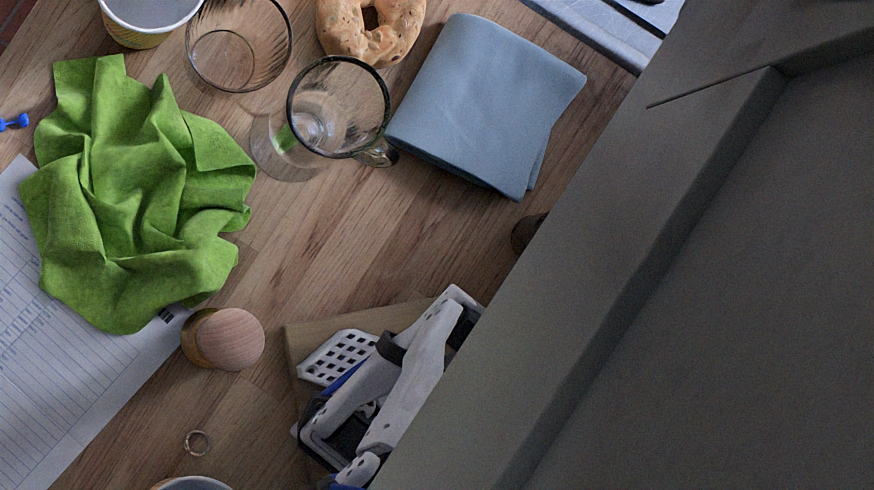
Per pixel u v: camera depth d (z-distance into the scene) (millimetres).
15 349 955
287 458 954
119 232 943
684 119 379
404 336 795
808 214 295
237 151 943
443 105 929
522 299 411
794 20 350
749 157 341
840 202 285
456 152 930
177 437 954
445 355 942
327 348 925
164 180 944
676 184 355
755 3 384
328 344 926
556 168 960
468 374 425
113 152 924
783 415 256
